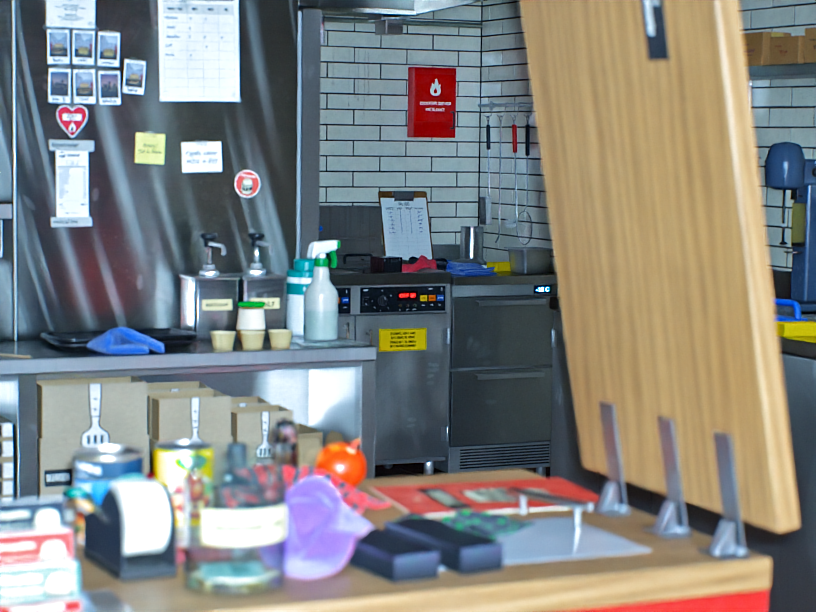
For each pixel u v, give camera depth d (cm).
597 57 237.0
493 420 736.2
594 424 257.8
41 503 199.0
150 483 214.9
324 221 771.8
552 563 223.0
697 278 225.9
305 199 482.1
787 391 494.1
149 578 212.2
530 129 769.9
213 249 472.7
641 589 220.1
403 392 718.9
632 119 232.2
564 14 242.4
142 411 431.9
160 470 240.5
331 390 471.3
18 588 192.8
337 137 785.2
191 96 466.7
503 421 738.1
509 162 787.5
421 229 799.2
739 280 217.6
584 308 253.6
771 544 502.5
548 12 246.2
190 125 467.3
